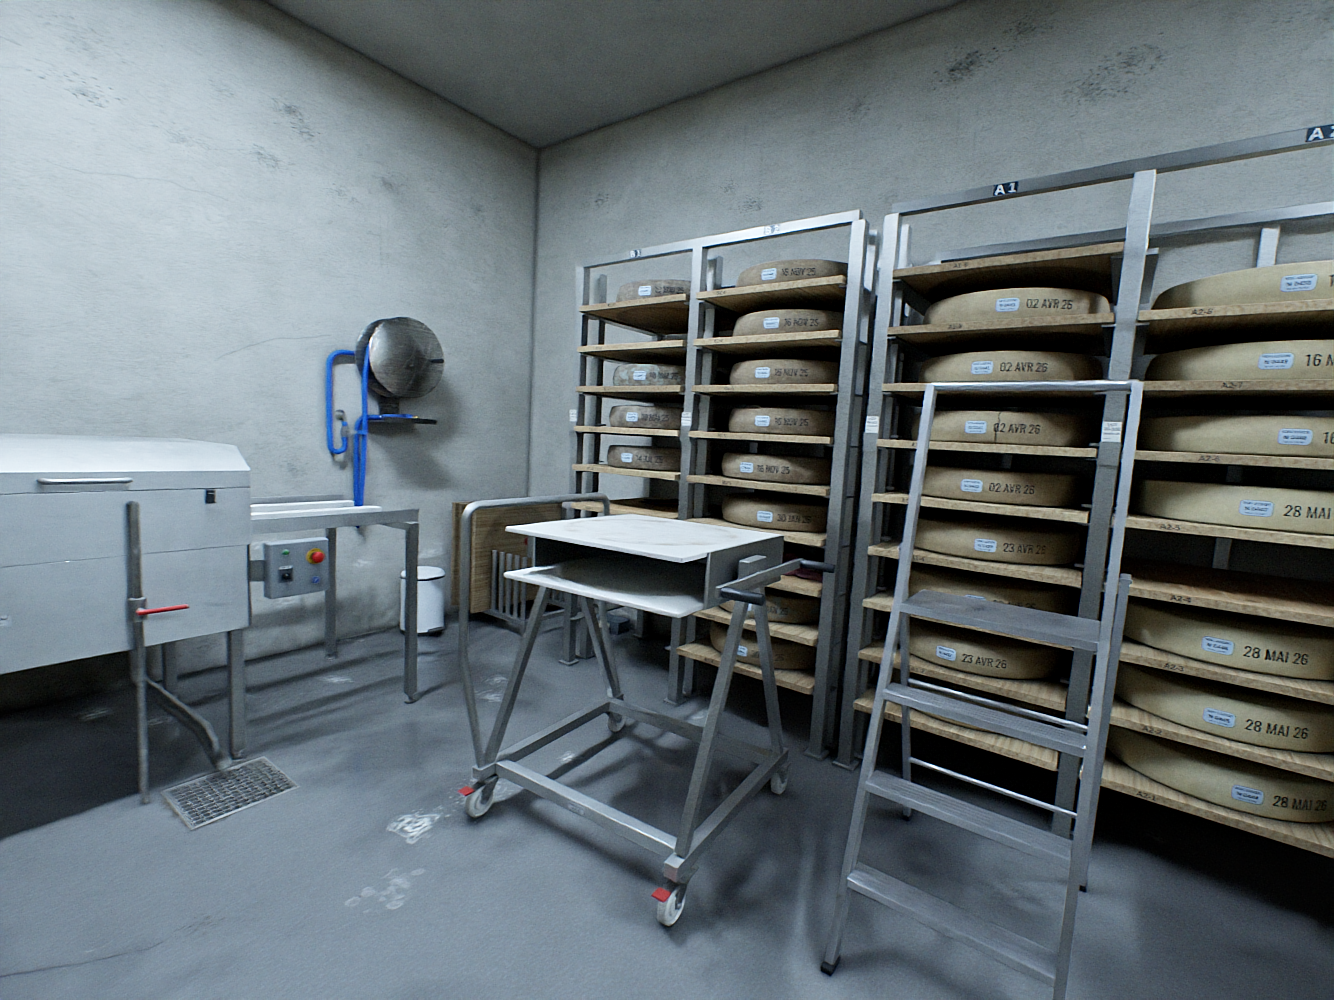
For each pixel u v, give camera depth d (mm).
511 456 4335
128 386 2640
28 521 1693
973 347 2340
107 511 1823
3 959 1374
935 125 2731
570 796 1825
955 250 2637
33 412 2420
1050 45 2463
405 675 2731
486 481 4185
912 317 2831
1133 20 2306
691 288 2700
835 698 2534
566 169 4096
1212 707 1737
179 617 1993
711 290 2790
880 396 2233
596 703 2466
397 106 3437
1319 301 1542
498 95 3582
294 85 3022
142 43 2562
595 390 3032
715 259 2769
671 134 3578
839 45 2968
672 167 3586
